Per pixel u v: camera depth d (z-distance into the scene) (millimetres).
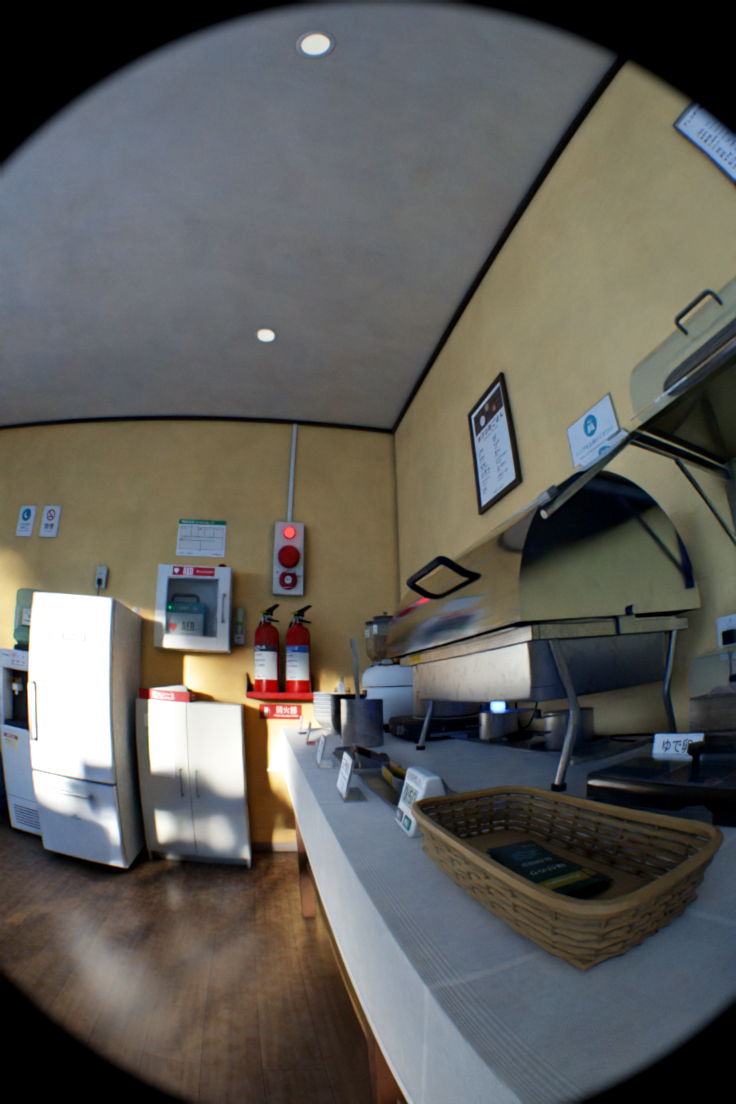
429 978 153
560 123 829
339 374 2348
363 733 1094
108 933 927
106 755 1561
